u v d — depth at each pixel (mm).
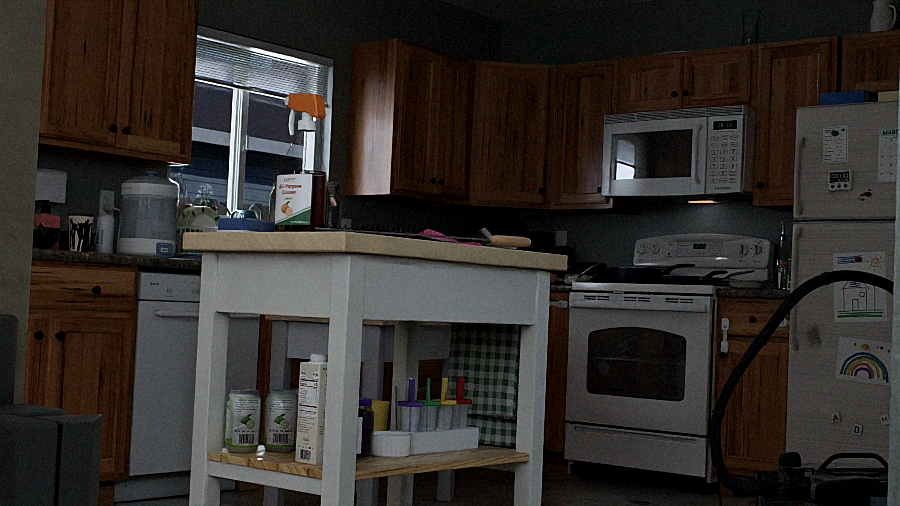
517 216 7177
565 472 6200
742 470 5553
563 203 6594
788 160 5818
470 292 2560
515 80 6659
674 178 6051
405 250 2368
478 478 5832
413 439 2599
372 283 2338
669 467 5719
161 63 5083
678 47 6584
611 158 6302
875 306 5061
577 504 5173
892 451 1217
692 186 5989
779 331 5462
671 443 5720
